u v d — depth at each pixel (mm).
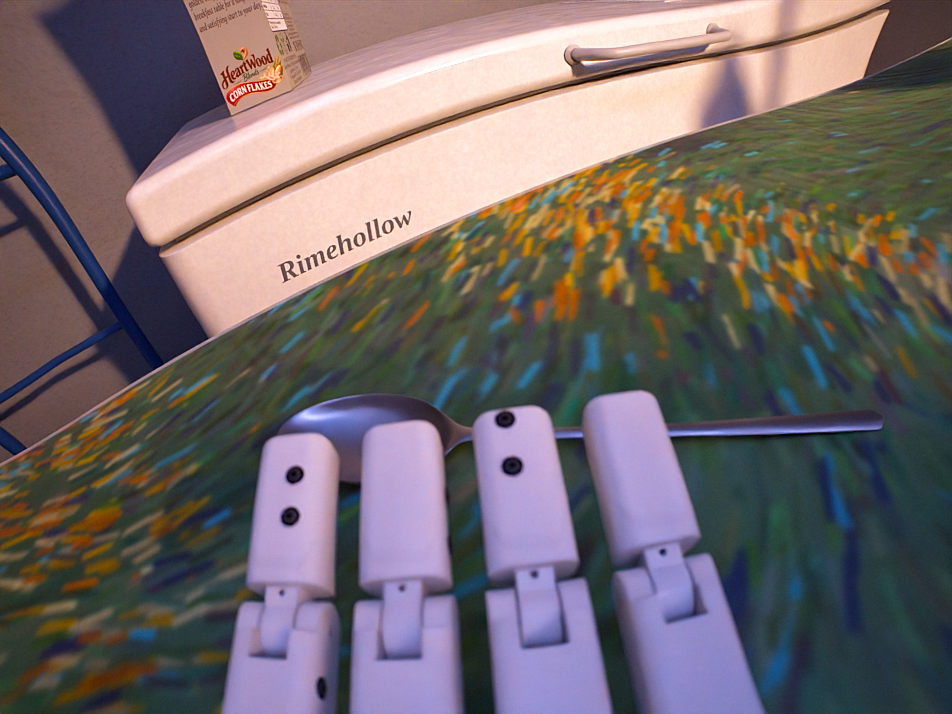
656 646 57
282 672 60
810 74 524
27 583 147
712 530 113
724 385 145
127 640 122
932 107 275
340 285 248
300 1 730
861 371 132
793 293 167
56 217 547
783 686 80
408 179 403
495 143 416
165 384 224
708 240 204
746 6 426
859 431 118
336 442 159
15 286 753
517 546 71
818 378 136
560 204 259
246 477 164
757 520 110
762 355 149
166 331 968
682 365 155
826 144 263
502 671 59
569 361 170
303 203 375
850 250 177
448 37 487
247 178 340
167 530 153
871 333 142
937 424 111
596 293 194
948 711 72
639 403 84
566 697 54
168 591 134
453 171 415
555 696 55
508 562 70
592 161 468
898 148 240
